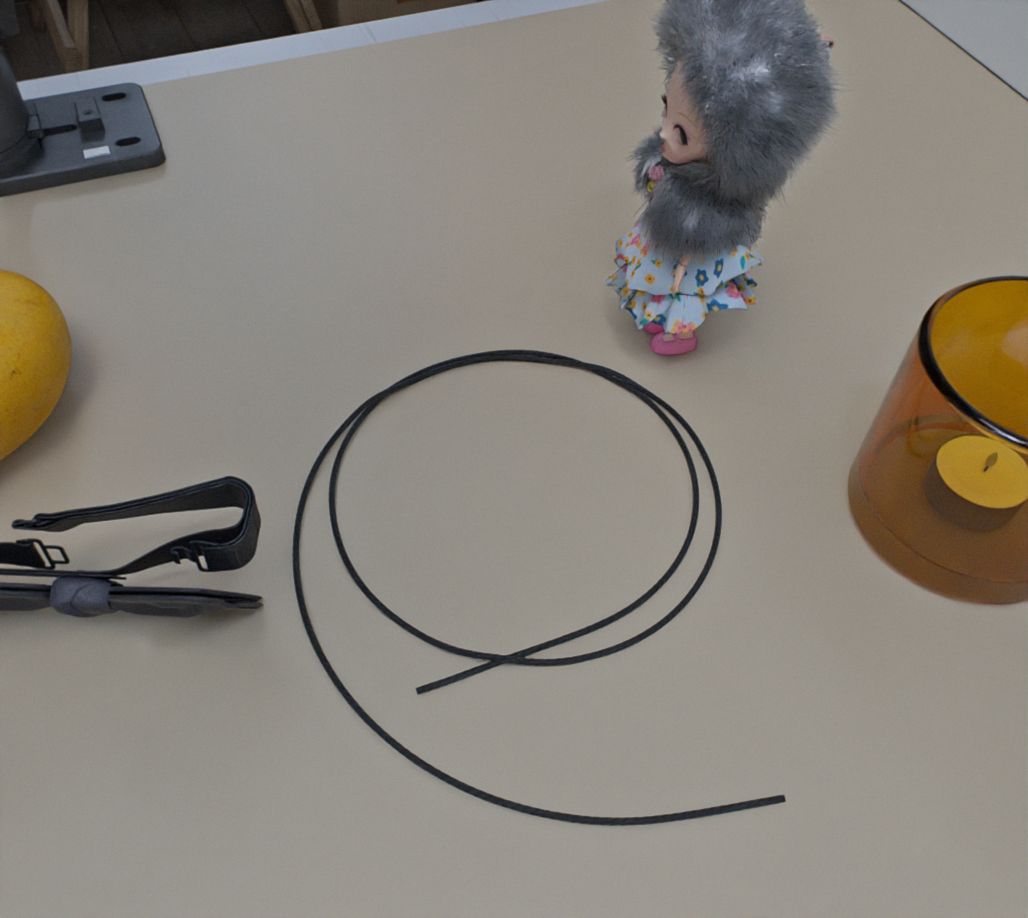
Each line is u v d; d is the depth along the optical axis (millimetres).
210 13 2232
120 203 561
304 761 368
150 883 341
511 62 662
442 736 375
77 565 416
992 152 614
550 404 478
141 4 2245
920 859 353
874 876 349
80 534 425
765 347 506
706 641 403
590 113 628
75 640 395
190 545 373
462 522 435
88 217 552
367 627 402
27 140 564
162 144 595
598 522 437
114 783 361
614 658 397
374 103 628
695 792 365
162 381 480
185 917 334
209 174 579
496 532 432
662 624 404
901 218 573
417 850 349
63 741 370
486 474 451
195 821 353
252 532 382
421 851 349
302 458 454
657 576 421
